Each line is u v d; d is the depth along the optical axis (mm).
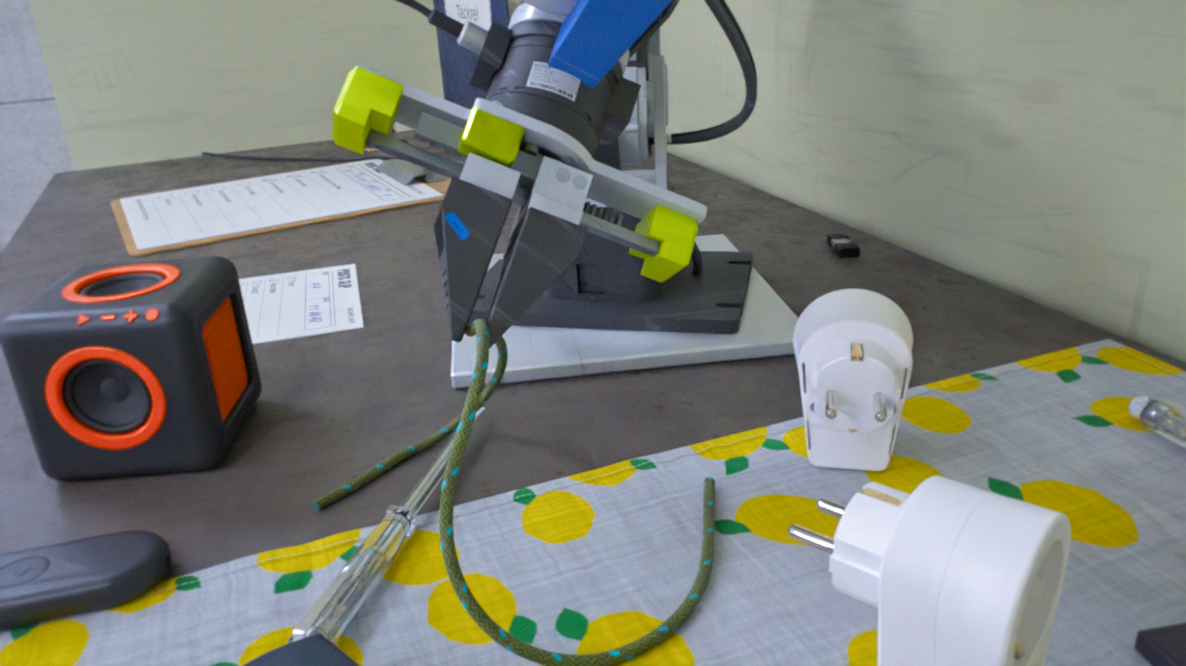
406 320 622
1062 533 263
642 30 365
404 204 894
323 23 1371
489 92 406
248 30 1337
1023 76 598
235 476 447
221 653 330
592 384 518
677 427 468
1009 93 611
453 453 323
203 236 823
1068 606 331
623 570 363
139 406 436
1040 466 415
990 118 631
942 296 611
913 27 683
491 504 411
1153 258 536
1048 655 309
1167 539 362
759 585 350
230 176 1064
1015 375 499
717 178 935
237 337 493
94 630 347
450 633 334
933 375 506
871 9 723
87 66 1279
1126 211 547
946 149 675
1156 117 518
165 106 1332
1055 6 565
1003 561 247
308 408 509
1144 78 520
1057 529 257
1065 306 602
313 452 464
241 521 411
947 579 253
